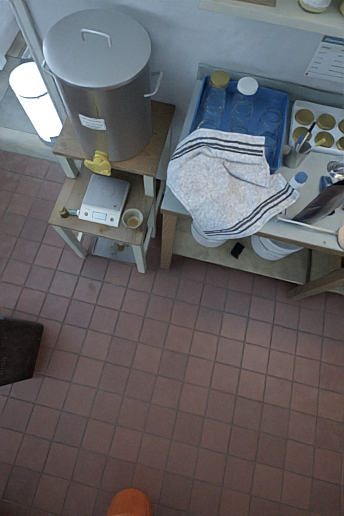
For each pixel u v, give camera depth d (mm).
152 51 1094
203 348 1698
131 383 1627
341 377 1678
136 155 1213
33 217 1909
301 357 1704
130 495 1401
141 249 1391
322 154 1055
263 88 1081
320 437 1580
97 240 1872
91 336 1696
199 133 946
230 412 1601
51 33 898
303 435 1580
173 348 1692
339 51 938
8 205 1932
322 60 976
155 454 1528
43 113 1826
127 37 900
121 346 1685
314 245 947
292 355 1705
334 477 1526
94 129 1021
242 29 948
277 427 1587
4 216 1903
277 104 1113
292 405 1623
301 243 955
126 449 1530
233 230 962
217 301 1785
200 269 1843
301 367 1686
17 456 1504
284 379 1666
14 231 1875
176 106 1313
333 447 1568
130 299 1770
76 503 1451
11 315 1716
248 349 1706
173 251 1661
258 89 1088
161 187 1807
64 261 1826
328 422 1604
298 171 1030
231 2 695
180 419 1581
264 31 938
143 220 1332
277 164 987
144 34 912
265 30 935
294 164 1004
